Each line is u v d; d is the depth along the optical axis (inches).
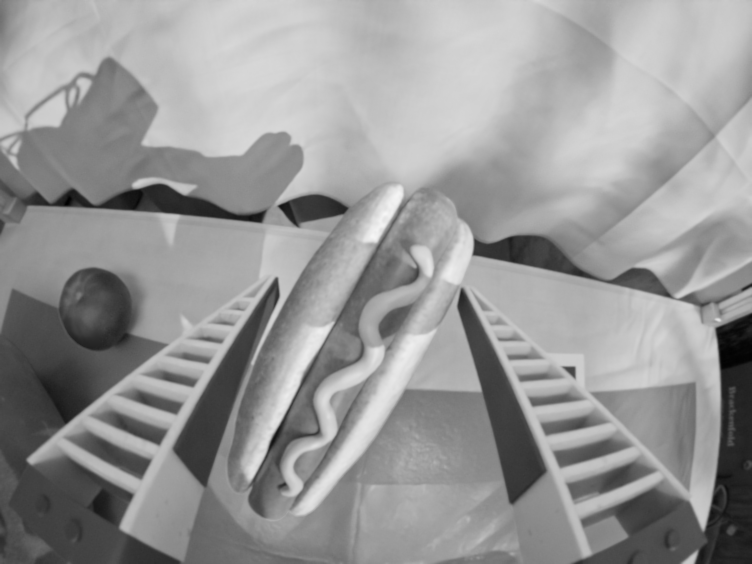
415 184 8.02
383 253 3.66
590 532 6.23
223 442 6.60
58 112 4.53
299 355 3.72
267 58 4.74
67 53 3.18
